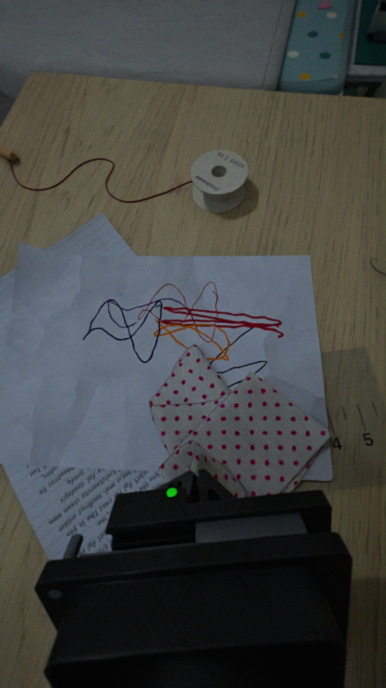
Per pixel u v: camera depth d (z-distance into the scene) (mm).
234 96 353
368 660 186
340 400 235
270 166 316
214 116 345
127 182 323
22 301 275
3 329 276
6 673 197
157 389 246
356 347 248
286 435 221
